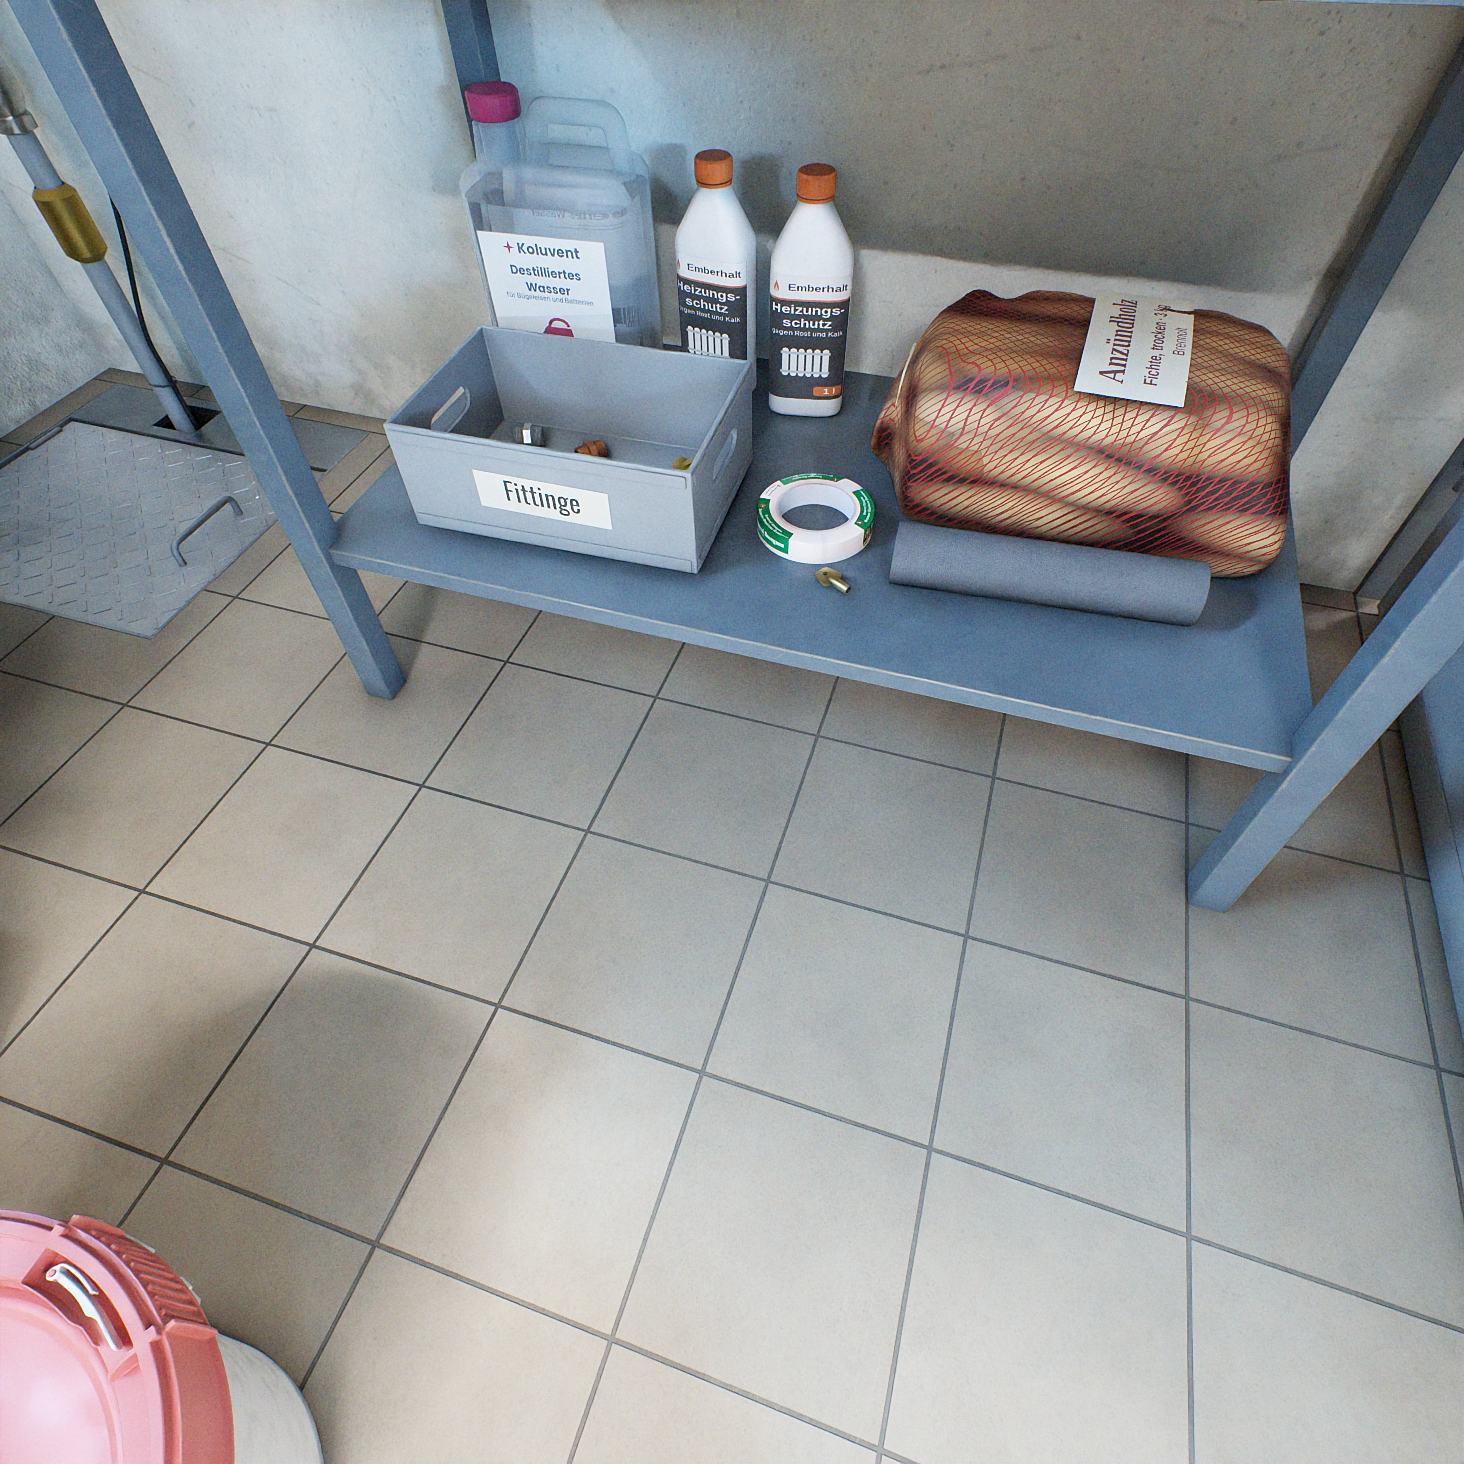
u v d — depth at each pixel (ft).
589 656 3.600
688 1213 2.302
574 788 3.176
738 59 3.033
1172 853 2.968
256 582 3.920
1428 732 3.064
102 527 4.213
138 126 2.037
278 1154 2.412
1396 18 2.494
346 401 4.750
